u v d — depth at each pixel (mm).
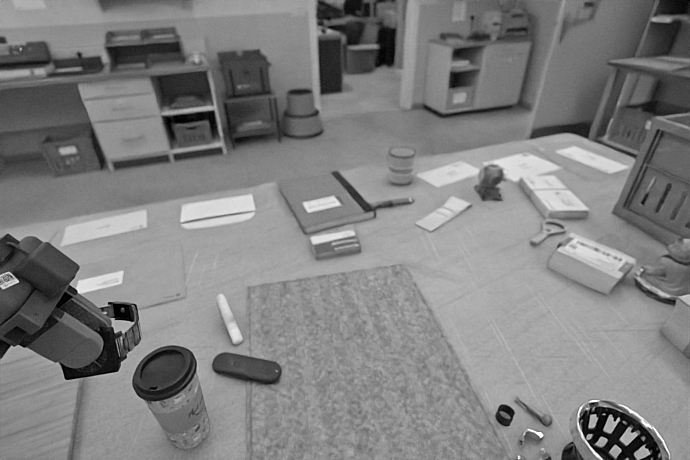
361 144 3690
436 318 776
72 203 2859
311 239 999
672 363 677
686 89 2956
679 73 2475
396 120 4265
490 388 647
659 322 755
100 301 846
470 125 4054
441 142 3673
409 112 4497
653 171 972
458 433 581
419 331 749
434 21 4137
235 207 1172
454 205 1134
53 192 3020
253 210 1159
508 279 874
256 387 656
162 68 3027
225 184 3052
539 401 624
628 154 3310
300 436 584
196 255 985
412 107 4577
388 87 5521
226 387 663
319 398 636
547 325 757
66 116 3465
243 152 3606
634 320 761
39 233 1094
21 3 3013
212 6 3428
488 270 902
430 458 552
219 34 3558
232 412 624
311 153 3537
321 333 752
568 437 575
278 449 569
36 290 317
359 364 689
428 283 870
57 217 2692
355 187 1275
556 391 638
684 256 761
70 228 1108
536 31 4156
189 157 3510
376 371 676
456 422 595
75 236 1072
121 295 860
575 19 2914
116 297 855
